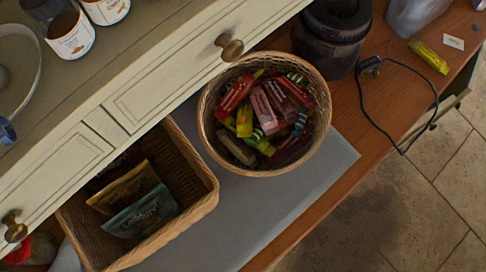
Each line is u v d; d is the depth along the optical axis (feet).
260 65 2.454
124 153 1.977
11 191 1.105
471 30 2.754
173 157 2.462
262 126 2.230
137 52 1.124
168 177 2.413
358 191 5.282
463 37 2.733
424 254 4.907
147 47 1.128
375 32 2.765
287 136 2.313
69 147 1.194
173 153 2.465
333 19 2.070
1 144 1.046
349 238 5.067
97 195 1.849
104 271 1.695
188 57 1.330
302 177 2.398
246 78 2.347
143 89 1.275
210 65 1.484
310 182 2.384
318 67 2.445
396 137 2.483
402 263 4.891
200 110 2.249
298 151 2.441
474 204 5.090
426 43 2.721
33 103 1.087
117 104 1.214
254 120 2.352
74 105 1.076
